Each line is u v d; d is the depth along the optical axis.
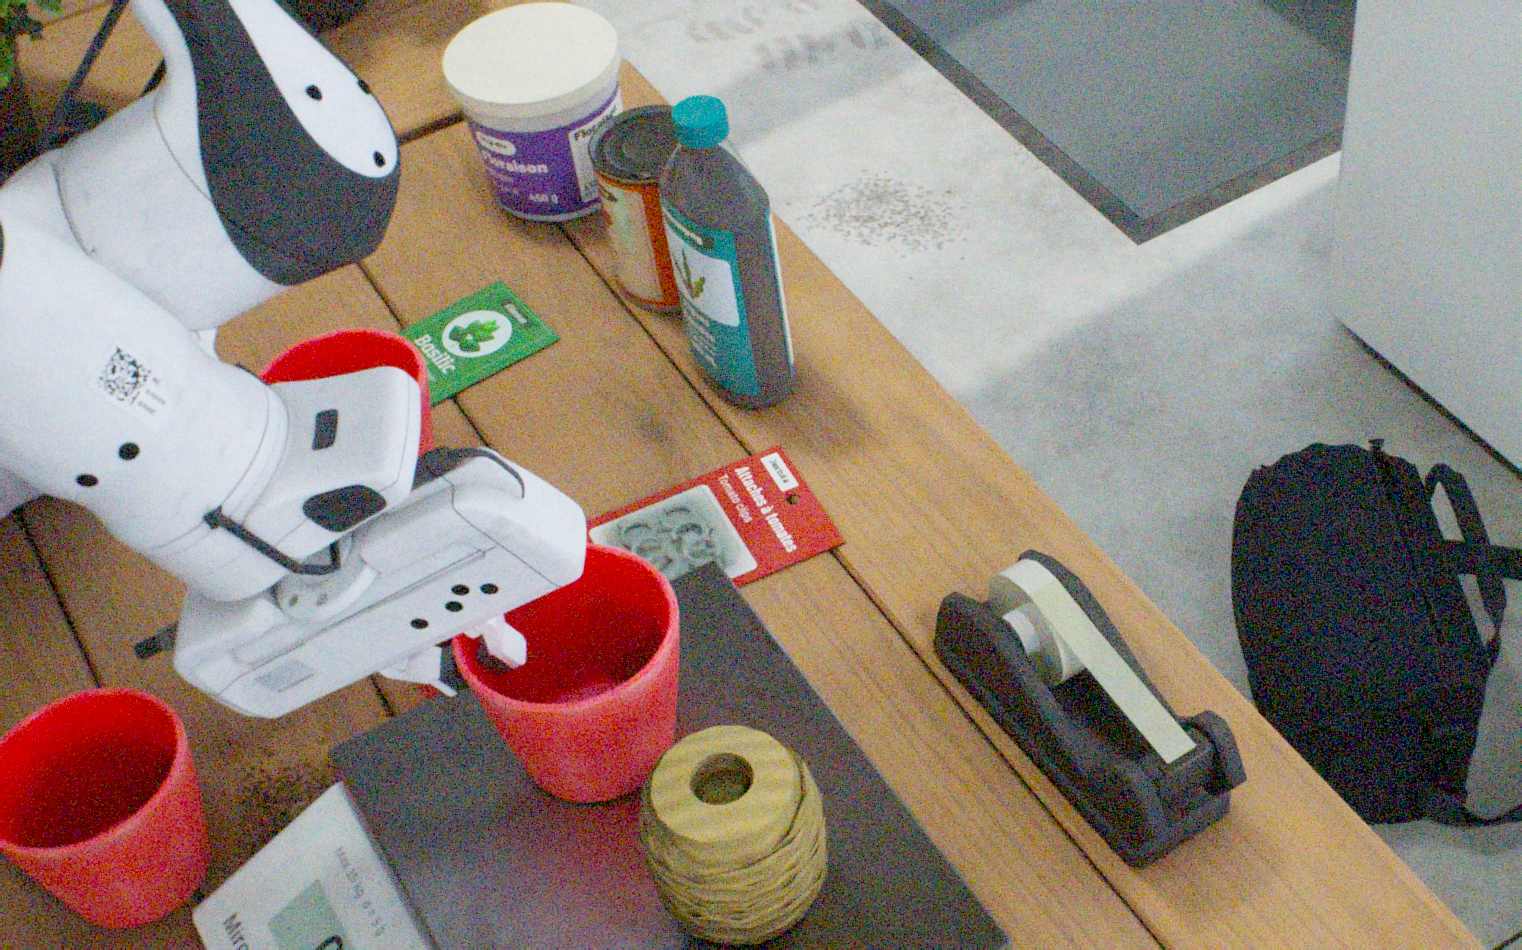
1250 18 3.258
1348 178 2.551
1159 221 2.928
